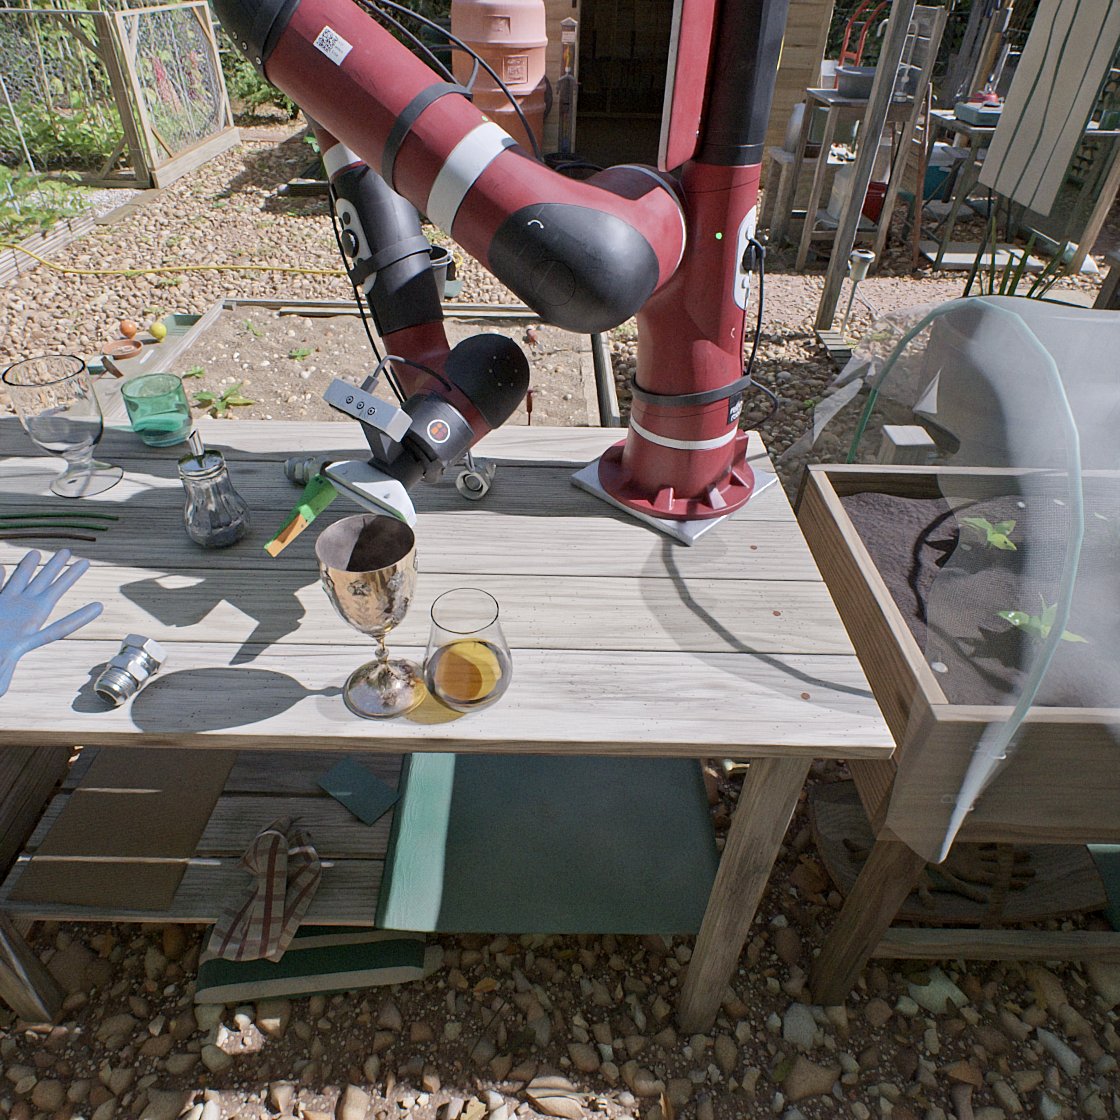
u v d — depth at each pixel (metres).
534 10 4.381
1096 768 0.823
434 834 1.208
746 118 0.753
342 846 1.193
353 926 1.281
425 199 0.719
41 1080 1.135
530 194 0.691
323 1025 1.203
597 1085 1.159
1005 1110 1.141
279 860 1.101
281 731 0.710
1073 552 0.682
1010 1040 1.219
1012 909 1.291
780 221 4.534
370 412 0.712
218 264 4.111
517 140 4.714
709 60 0.724
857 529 1.100
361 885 1.144
